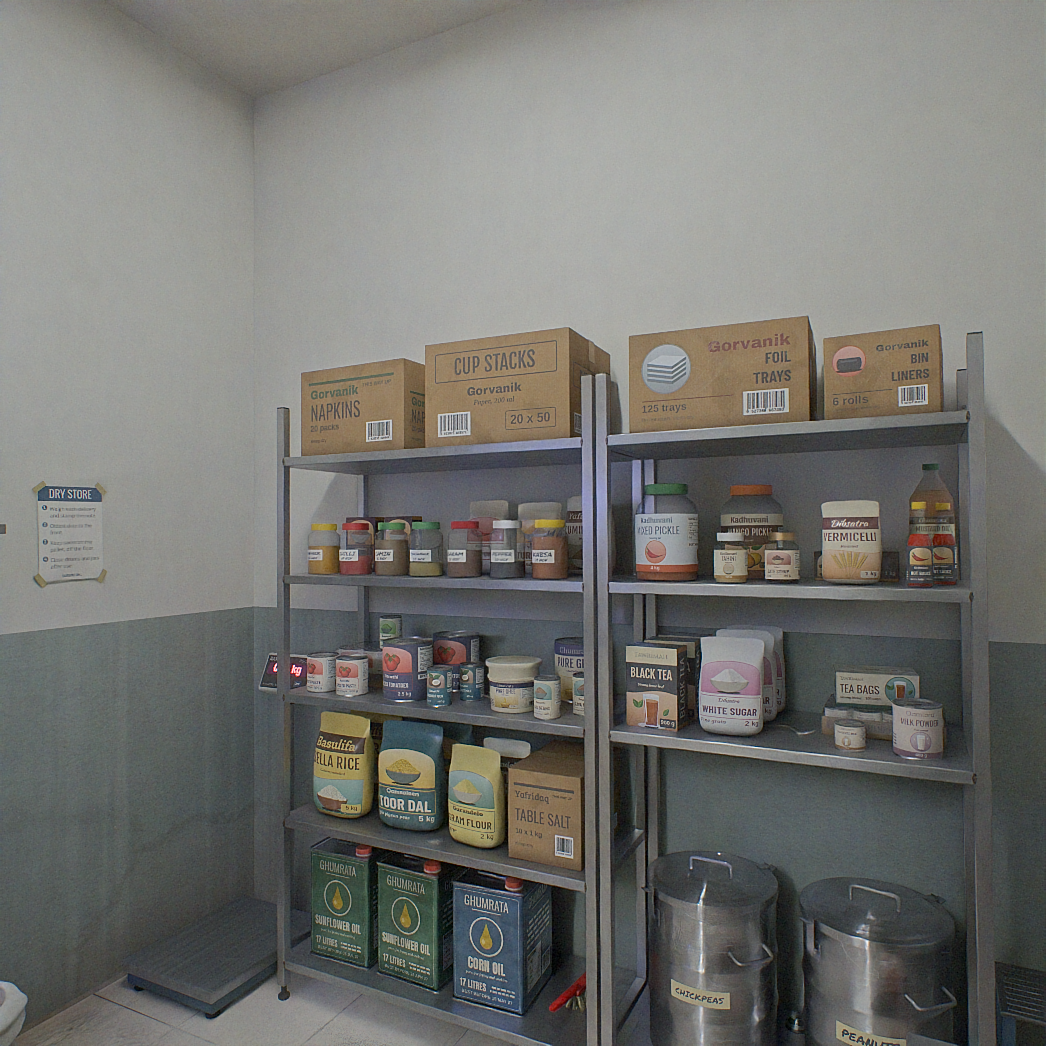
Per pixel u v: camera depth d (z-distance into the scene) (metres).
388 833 2.339
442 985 2.317
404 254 2.841
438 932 2.285
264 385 3.148
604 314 2.483
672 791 2.363
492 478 2.662
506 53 2.658
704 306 2.337
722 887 1.987
